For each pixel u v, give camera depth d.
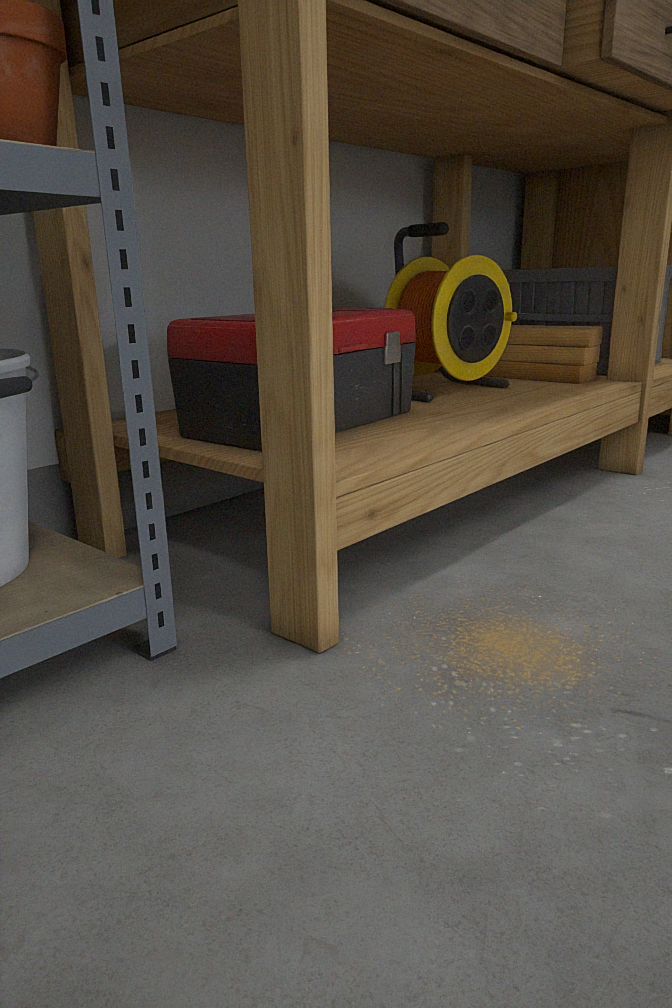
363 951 0.511
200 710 0.793
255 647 0.924
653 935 0.521
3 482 0.842
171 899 0.557
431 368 1.572
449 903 0.548
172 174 1.305
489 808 0.642
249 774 0.691
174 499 1.437
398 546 1.254
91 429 1.143
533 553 1.212
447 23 0.875
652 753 0.711
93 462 1.161
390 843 0.605
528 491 1.550
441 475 1.056
